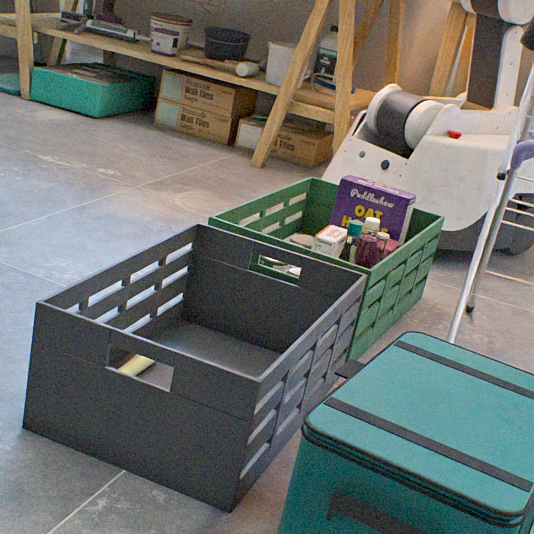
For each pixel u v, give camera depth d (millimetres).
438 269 2593
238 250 1833
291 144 3445
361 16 3683
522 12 2590
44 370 1396
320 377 1641
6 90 3653
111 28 3634
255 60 3768
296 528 1130
